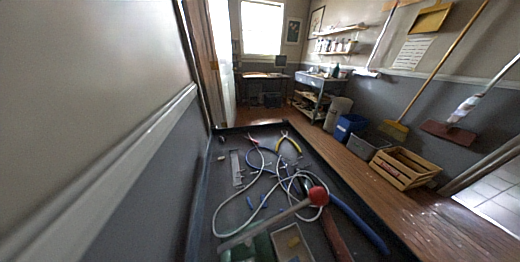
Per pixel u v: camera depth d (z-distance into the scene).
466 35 0.973
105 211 0.114
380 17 1.484
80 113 0.110
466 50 0.980
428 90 1.191
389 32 1.420
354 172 1.388
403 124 1.394
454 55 1.034
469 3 0.947
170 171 0.243
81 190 0.099
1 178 0.070
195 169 0.385
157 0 0.273
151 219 0.179
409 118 1.341
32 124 0.083
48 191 0.087
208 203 0.288
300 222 0.261
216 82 1.393
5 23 0.077
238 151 0.446
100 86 0.130
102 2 0.144
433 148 1.202
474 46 0.947
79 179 0.099
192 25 1.094
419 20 1.173
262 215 0.270
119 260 0.128
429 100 1.192
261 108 2.977
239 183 0.334
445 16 1.020
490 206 1.106
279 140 0.495
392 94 1.458
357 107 1.880
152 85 0.219
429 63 1.166
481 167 0.970
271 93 3.095
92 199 0.099
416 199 1.140
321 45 2.273
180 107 0.293
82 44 0.118
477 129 0.974
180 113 0.305
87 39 0.123
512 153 0.856
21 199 0.076
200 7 1.045
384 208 1.061
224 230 0.245
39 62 0.090
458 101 1.041
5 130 0.073
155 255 0.178
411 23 1.248
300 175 0.341
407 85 1.327
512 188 1.276
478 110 0.961
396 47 1.377
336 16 2.046
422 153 1.277
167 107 0.246
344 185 0.324
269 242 0.223
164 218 0.208
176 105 0.273
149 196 0.180
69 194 0.091
